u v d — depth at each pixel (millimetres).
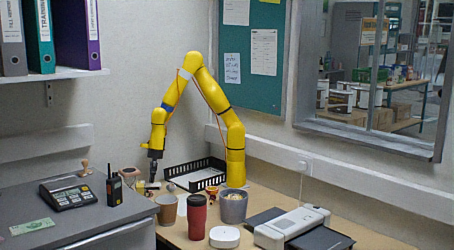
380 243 1703
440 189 1575
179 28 2221
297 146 2044
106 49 1971
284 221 1705
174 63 2244
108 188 1595
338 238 1664
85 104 1955
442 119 1526
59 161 1924
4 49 1413
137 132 2174
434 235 1620
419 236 1665
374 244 1695
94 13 1594
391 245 1690
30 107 1792
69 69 1651
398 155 1675
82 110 1950
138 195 1726
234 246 1640
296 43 1947
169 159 2348
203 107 2440
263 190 2198
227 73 2303
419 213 1600
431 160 1576
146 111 2185
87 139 1945
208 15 2322
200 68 2097
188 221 1681
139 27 2063
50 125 1864
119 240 1563
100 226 1479
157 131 2061
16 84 1737
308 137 1987
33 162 1846
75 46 1668
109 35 1967
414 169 1636
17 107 1757
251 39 2134
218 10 2272
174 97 2070
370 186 1735
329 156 1917
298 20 1918
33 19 1480
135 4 2025
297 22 1924
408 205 1628
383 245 1688
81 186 1700
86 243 1436
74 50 1680
